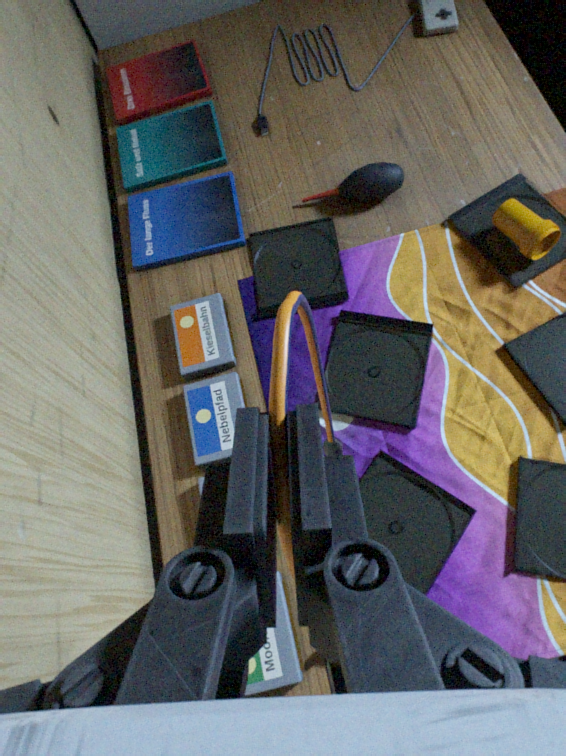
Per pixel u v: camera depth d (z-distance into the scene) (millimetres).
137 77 964
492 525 601
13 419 441
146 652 78
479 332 693
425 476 632
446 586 584
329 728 54
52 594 429
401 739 53
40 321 534
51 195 652
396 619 80
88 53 1028
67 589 452
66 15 947
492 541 594
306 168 844
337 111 881
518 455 626
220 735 54
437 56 896
